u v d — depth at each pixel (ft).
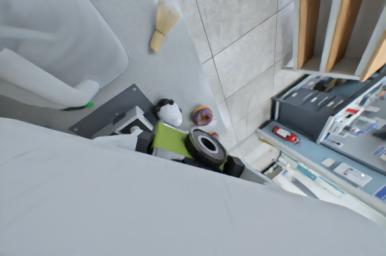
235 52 4.711
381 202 4.347
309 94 6.147
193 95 1.590
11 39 0.280
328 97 5.730
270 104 7.672
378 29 3.131
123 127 1.116
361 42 4.128
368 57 3.636
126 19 0.961
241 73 5.380
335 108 5.263
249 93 6.296
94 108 1.191
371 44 3.405
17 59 0.293
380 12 3.434
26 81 0.311
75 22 0.392
